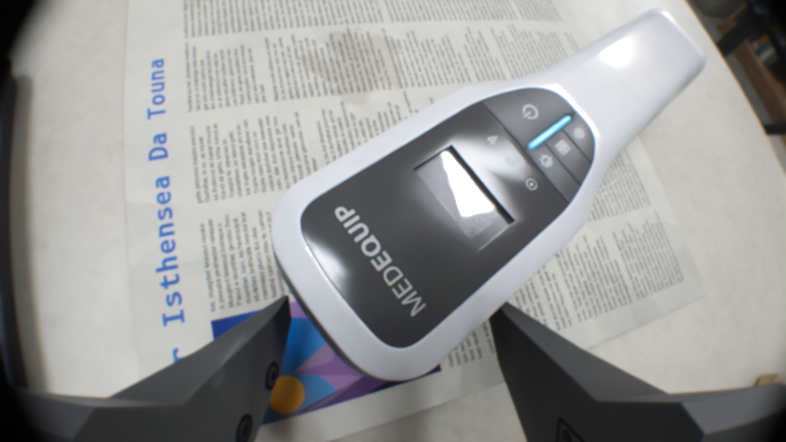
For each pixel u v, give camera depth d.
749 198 0.226
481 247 0.109
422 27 0.206
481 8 0.222
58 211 0.135
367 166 0.107
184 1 0.179
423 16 0.209
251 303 0.141
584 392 0.072
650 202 0.202
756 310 0.197
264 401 0.101
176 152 0.153
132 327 0.129
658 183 0.208
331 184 0.103
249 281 0.143
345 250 0.098
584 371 0.078
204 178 0.152
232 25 0.180
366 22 0.198
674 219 0.202
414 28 0.204
